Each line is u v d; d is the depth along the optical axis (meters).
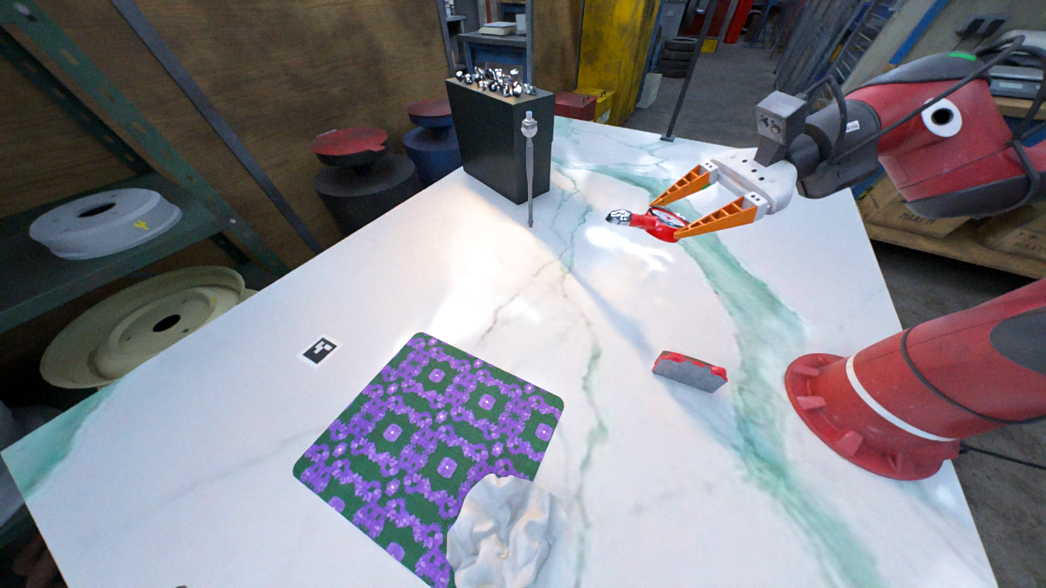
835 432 0.445
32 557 0.739
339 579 0.343
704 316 0.609
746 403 0.485
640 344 0.562
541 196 0.936
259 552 0.359
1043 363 0.248
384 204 1.046
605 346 0.559
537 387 0.502
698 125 3.452
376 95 1.278
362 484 0.406
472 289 0.659
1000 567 0.878
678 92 4.420
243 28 0.870
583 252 0.748
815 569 0.350
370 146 0.975
